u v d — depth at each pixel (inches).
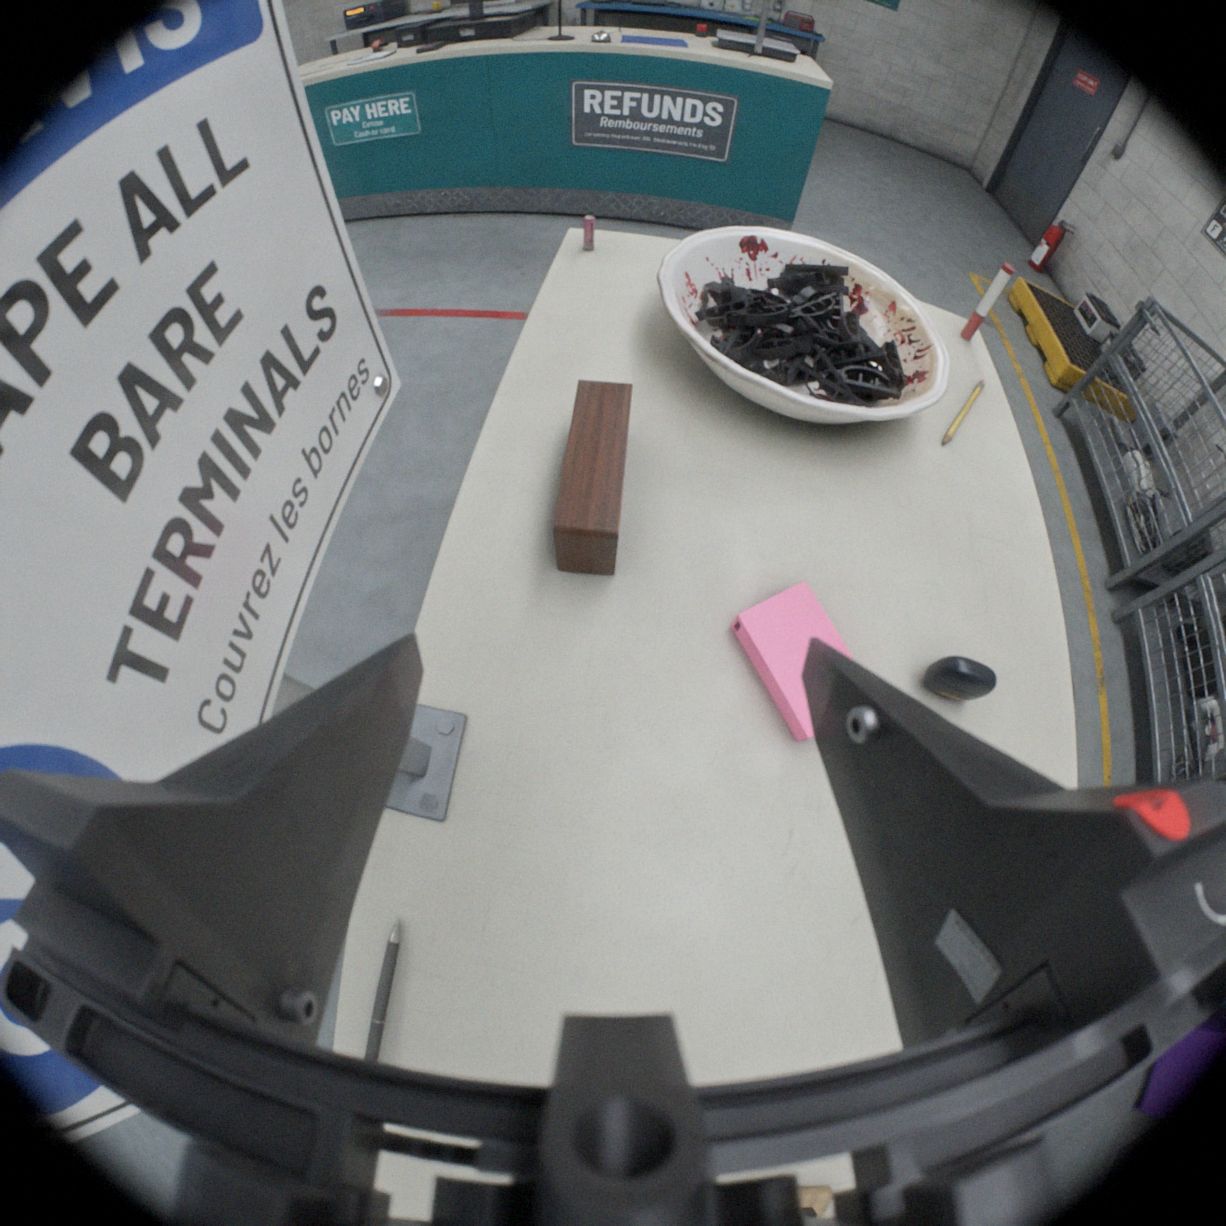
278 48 2.72
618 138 66.62
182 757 4.63
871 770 3.18
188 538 4.45
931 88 99.83
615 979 12.23
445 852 13.35
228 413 4.64
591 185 76.37
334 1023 37.56
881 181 104.11
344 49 108.61
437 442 61.59
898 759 2.88
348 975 11.79
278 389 5.39
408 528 57.06
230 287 4.00
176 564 4.33
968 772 2.37
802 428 19.11
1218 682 34.77
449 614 15.89
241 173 3.37
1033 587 17.03
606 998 12.01
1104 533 61.89
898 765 2.88
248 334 4.55
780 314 17.96
